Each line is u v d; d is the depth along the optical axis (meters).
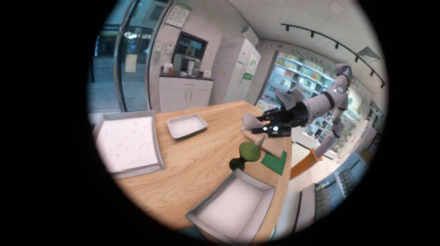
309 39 1.143
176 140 0.215
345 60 0.563
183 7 0.535
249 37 1.946
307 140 1.331
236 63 1.339
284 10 0.781
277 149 0.327
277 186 0.128
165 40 0.678
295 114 0.157
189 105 1.197
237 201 0.076
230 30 1.519
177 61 0.973
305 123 0.152
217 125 0.417
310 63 1.429
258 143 0.275
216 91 1.658
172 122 0.273
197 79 1.138
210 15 0.973
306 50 1.585
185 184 0.084
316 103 0.143
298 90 0.174
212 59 1.593
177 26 0.691
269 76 2.310
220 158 0.231
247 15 1.400
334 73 1.063
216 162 0.208
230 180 0.149
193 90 1.158
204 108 0.528
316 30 0.728
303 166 0.299
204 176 0.139
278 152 0.303
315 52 1.404
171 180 0.071
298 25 0.970
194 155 0.199
